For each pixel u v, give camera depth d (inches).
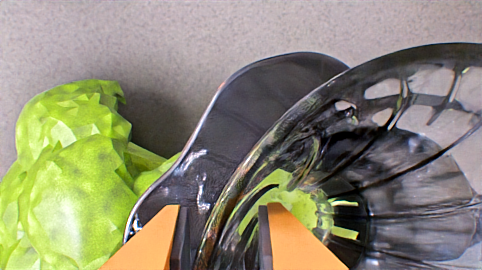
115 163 11.86
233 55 15.28
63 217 11.44
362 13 15.23
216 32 15.00
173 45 15.01
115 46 14.86
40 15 14.37
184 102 15.62
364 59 15.71
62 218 11.44
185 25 14.85
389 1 15.19
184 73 15.32
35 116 13.04
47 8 14.32
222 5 14.76
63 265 11.58
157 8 14.61
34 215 11.64
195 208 9.46
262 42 15.23
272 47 15.31
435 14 15.45
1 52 14.60
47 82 15.02
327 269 5.83
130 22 14.67
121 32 14.74
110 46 14.84
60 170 11.74
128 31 14.75
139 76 15.22
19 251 12.17
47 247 11.61
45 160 12.18
